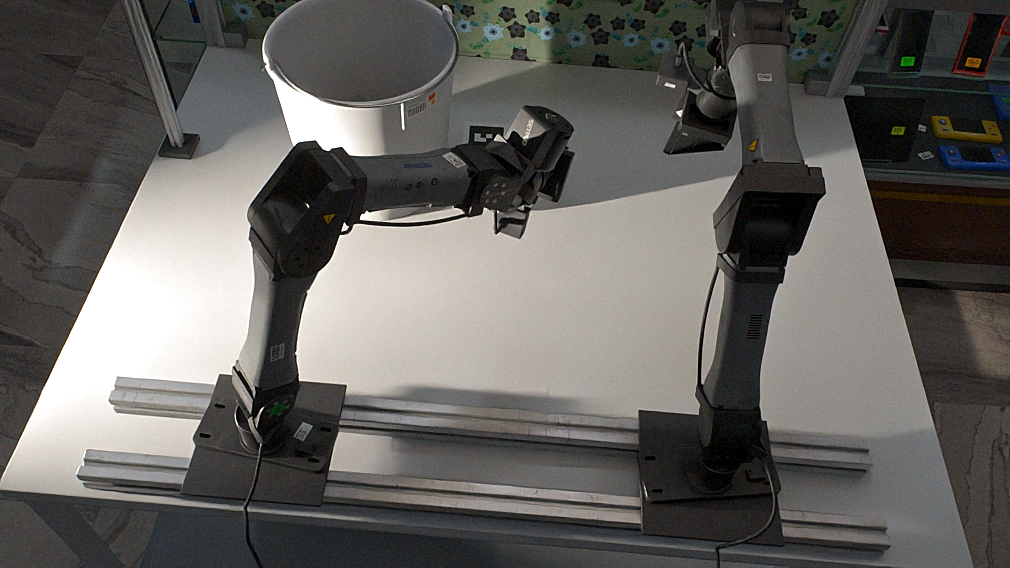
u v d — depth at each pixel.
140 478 1.125
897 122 2.067
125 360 1.285
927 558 1.149
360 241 1.454
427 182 0.957
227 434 1.154
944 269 2.337
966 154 2.126
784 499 1.193
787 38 0.983
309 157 0.892
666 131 1.667
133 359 1.286
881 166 2.114
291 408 1.084
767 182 0.902
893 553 1.151
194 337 1.316
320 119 1.289
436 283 1.404
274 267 0.894
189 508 1.154
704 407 1.069
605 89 1.739
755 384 1.033
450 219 1.014
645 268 1.446
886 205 2.153
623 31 1.713
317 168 0.911
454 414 1.209
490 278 1.416
